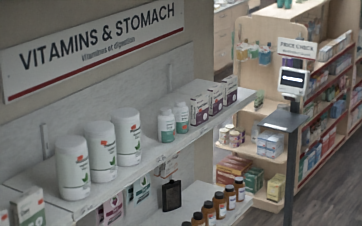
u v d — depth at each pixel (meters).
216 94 2.291
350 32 5.429
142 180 2.215
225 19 7.799
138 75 2.365
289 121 3.848
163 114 2.058
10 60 1.800
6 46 1.795
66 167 1.692
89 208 1.746
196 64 2.748
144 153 2.019
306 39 4.479
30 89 1.892
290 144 4.081
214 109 2.301
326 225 4.673
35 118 1.939
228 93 2.377
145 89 2.425
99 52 2.136
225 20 7.804
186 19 2.598
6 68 1.793
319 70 4.876
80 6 2.027
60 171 1.707
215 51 7.751
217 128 6.413
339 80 5.499
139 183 2.203
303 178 5.120
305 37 4.478
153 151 2.032
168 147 2.058
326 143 5.484
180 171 2.800
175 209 2.668
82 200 1.743
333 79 5.222
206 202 2.496
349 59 5.545
